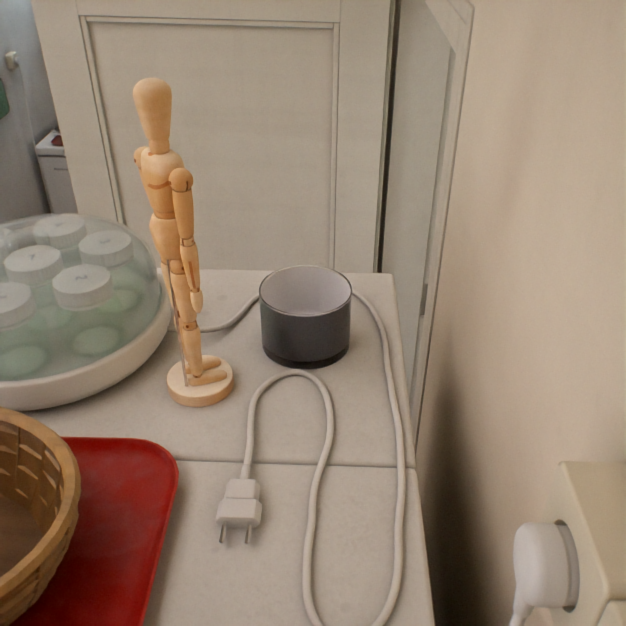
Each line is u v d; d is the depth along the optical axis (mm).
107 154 1863
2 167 3388
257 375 649
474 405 667
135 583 456
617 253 337
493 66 622
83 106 1785
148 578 452
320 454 563
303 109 1740
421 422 1060
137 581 457
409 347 2208
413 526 502
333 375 650
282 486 533
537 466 459
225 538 492
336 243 1942
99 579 459
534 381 470
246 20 1616
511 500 522
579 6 400
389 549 485
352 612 444
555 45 443
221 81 1721
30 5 3647
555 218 434
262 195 1897
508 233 552
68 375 581
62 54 1710
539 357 460
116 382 624
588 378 371
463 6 766
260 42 1654
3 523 488
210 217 1958
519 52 532
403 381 644
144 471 541
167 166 477
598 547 274
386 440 577
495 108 610
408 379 2290
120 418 598
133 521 500
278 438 578
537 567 291
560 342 419
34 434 478
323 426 591
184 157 1856
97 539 486
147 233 2014
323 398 617
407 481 538
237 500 504
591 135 376
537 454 459
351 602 450
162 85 454
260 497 524
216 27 1645
